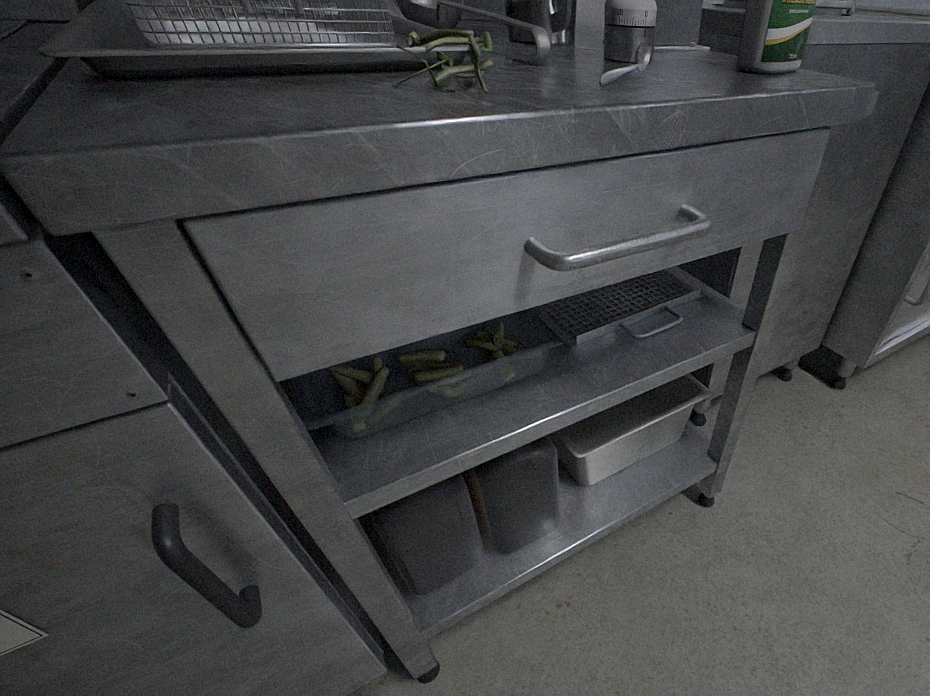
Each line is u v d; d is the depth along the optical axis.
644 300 0.839
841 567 1.032
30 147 0.231
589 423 1.080
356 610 0.660
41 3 0.546
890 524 1.122
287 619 0.526
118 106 0.296
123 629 0.417
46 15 0.553
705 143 0.459
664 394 1.065
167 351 0.367
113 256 0.281
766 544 1.064
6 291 0.256
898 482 1.220
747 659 0.881
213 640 0.482
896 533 1.105
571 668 0.854
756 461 1.248
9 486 0.310
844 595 0.984
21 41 0.453
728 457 1.015
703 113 0.436
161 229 0.286
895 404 1.452
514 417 0.603
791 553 1.051
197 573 0.375
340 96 0.350
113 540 0.368
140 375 0.313
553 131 0.365
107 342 0.293
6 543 0.328
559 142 0.373
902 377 1.556
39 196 0.235
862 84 0.542
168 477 0.365
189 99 0.319
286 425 0.403
